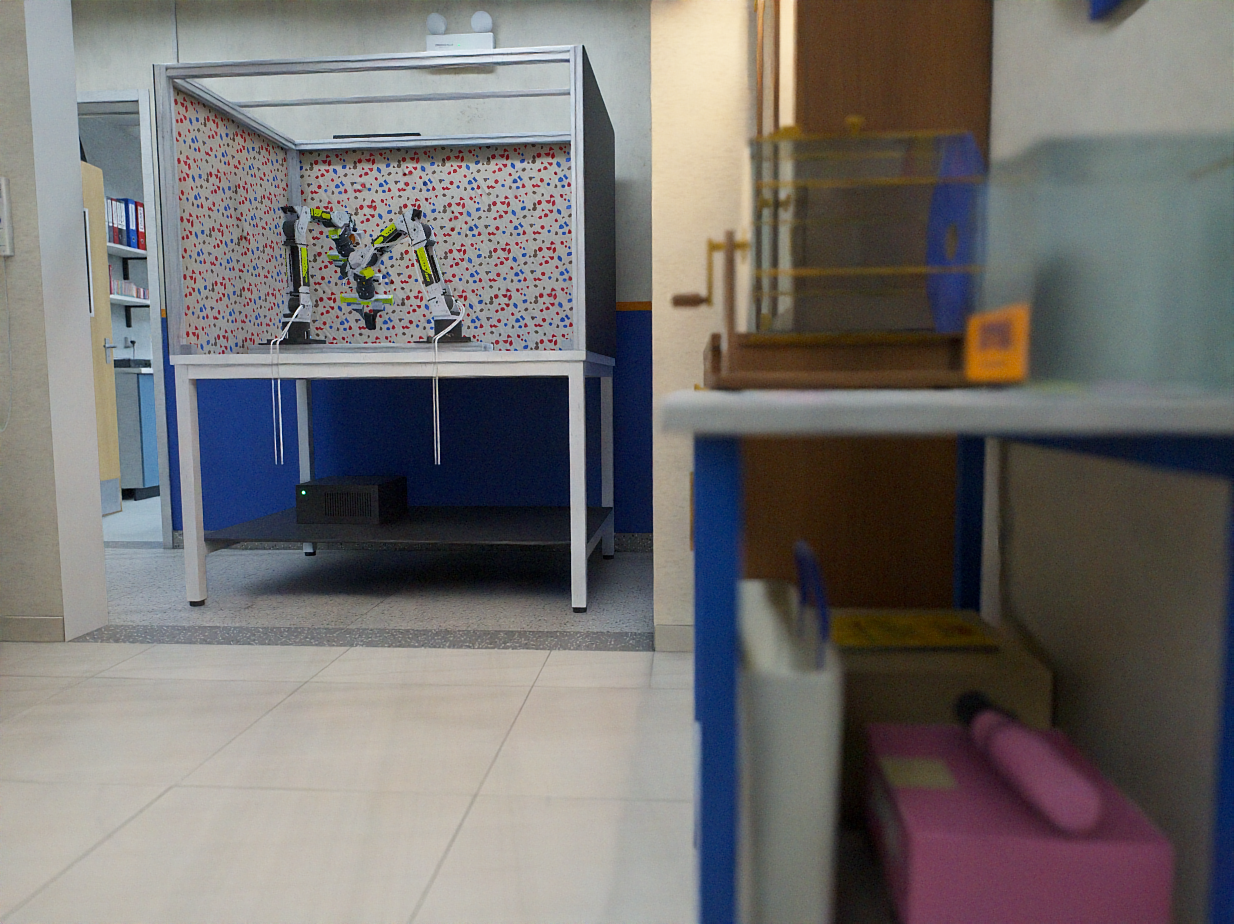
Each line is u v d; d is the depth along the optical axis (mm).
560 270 3848
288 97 3987
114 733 1975
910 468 1510
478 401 4042
